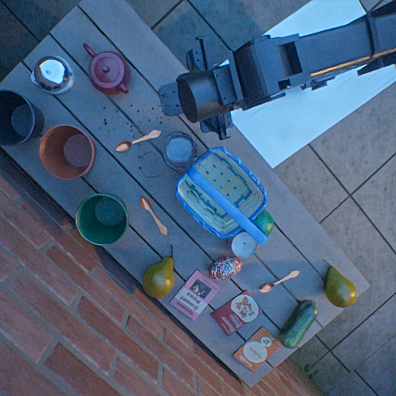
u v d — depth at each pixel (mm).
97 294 698
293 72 408
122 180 827
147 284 808
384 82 906
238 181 837
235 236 817
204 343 920
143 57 779
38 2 1412
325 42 405
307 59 398
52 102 784
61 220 814
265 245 880
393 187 1661
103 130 803
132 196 835
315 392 1681
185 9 1455
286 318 922
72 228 836
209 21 1470
